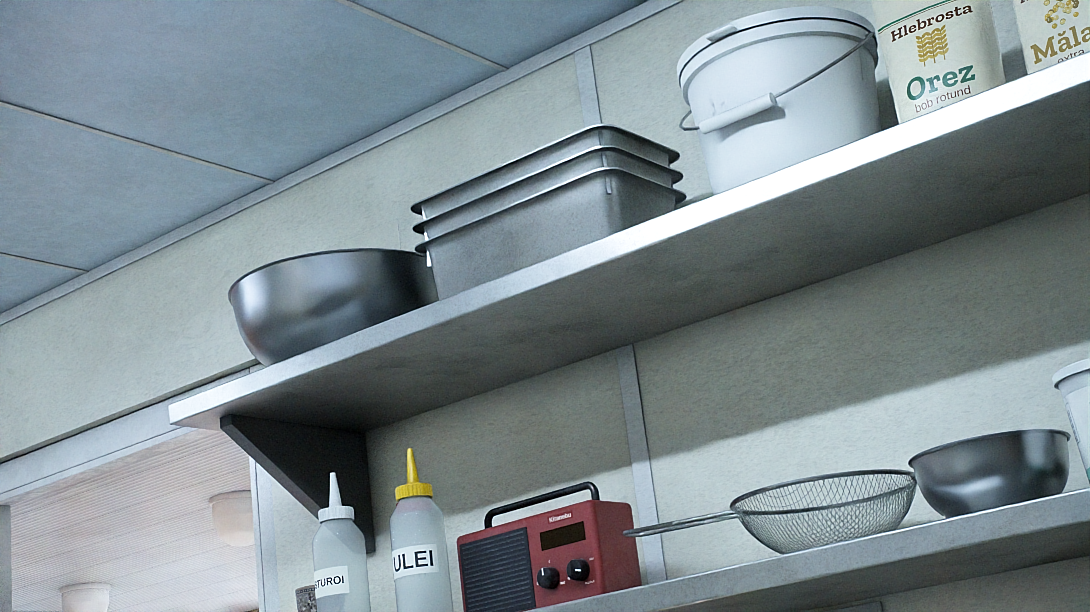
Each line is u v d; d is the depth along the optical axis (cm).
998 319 176.5
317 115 237.2
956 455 152.1
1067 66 144.5
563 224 186.7
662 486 201.3
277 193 258.3
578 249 177.5
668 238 169.9
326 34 213.5
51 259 280.3
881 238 178.3
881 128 189.8
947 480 152.9
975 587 173.0
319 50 217.6
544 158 189.8
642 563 201.3
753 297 194.2
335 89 229.6
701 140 179.3
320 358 201.4
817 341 190.6
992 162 159.5
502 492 217.9
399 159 241.8
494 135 230.0
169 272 273.6
